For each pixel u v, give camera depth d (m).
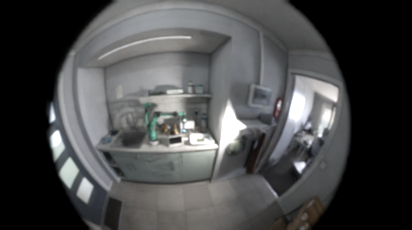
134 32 0.321
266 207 0.803
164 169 1.085
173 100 1.282
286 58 0.650
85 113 0.481
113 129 1.188
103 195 0.564
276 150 1.318
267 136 1.206
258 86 0.725
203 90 1.318
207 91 1.337
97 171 0.660
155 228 0.556
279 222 0.371
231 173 1.425
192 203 1.050
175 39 0.617
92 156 0.637
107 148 0.741
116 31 0.222
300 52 0.367
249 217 0.738
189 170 1.186
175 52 0.969
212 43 0.719
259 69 0.699
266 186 1.196
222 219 0.793
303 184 0.463
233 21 0.420
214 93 1.119
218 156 1.109
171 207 0.942
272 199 0.899
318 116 1.298
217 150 1.114
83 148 0.466
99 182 0.609
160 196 1.079
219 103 0.991
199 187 1.334
